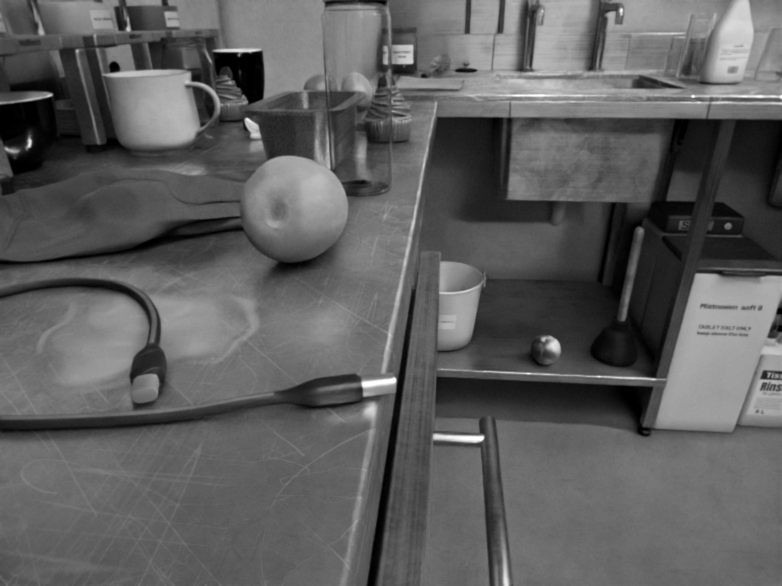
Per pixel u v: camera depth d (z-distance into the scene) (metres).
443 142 1.822
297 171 0.327
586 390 1.717
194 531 0.172
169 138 0.637
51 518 0.176
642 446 1.490
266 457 0.200
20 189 0.531
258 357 0.260
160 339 0.275
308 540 0.168
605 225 1.897
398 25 1.671
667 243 1.475
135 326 0.287
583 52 1.638
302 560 0.162
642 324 1.638
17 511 0.179
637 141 1.268
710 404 1.491
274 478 0.191
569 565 1.169
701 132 1.727
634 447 1.487
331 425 0.216
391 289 0.324
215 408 0.217
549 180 1.333
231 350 0.265
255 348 0.267
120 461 0.199
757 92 1.139
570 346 1.583
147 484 0.189
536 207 1.892
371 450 0.205
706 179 1.191
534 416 1.608
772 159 1.742
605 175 1.313
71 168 0.605
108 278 0.343
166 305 0.308
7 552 0.165
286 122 0.540
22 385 0.242
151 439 0.210
